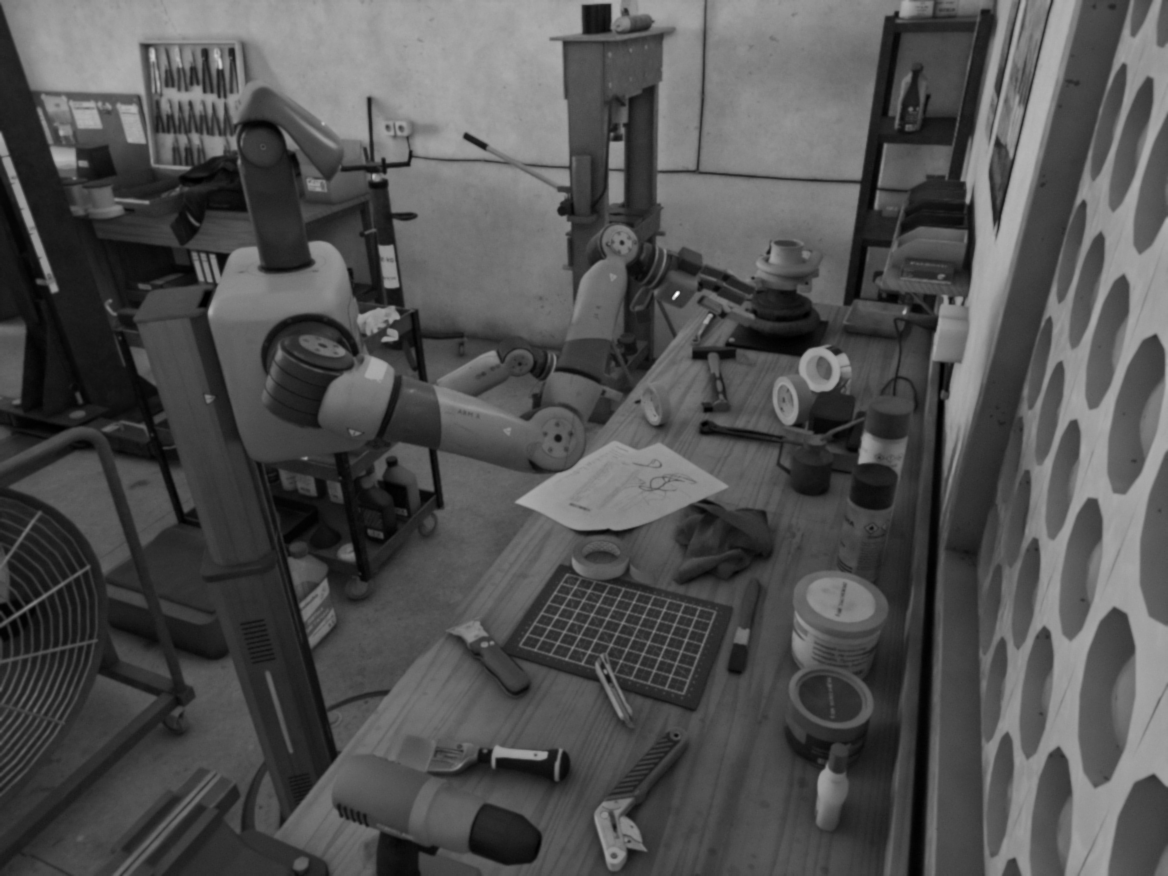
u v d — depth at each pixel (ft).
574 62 9.507
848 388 6.141
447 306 14.815
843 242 11.537
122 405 12.342
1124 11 2.485
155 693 6.881
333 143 3.407
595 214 10.191
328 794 3.217
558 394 3.663
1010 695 2.351
